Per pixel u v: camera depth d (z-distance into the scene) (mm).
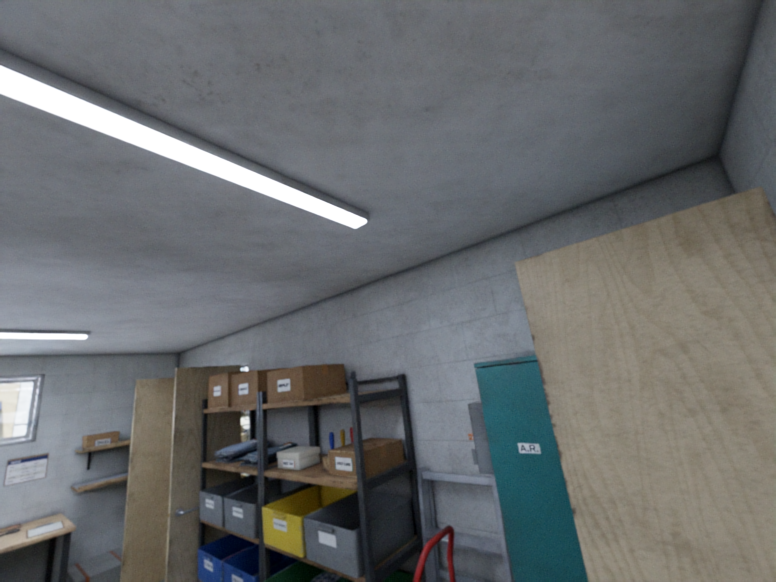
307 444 2514
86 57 635
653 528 734
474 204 1386
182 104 760
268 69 702
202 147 859
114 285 1788
